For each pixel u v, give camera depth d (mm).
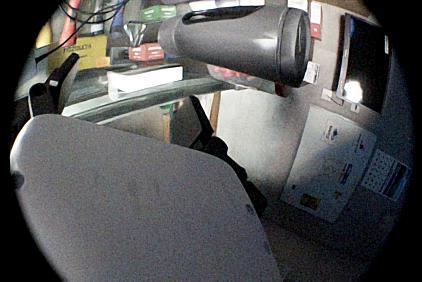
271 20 148
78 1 235
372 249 879
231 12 205
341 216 1057
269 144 1284
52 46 305
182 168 66
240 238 56
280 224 1421
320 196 1126
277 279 51
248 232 61
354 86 660
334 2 625
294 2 591
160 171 58
